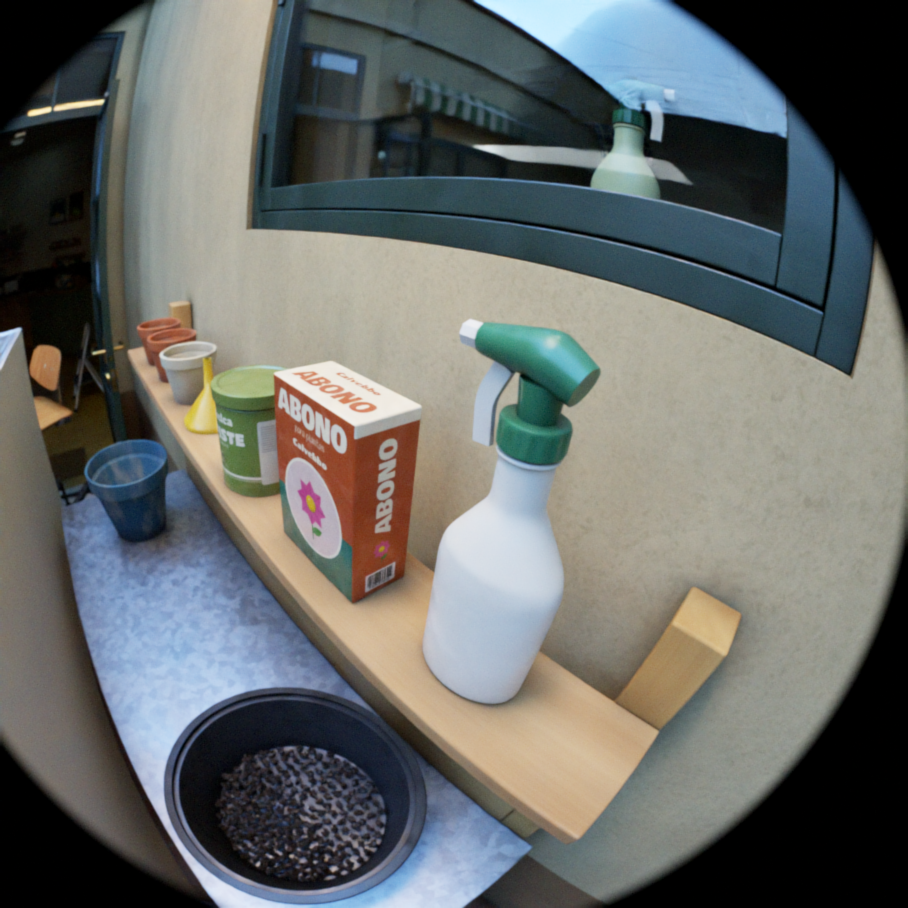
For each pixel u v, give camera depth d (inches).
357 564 14.03
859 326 6.11
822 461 7.41
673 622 9.57
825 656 7.32
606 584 13.39
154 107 43.86
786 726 8.16
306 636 30.16
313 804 18.47
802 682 7.89
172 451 63.15
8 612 14.06
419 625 14.15
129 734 19.70
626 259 10.75
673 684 9.66
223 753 18.89
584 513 13.54
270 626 30.43
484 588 9.63
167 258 44.10
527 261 13.26
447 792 20.02
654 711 10.23
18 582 17.55
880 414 5.86
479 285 14.41
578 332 12.20
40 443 39.36
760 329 8.39
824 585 7.51
